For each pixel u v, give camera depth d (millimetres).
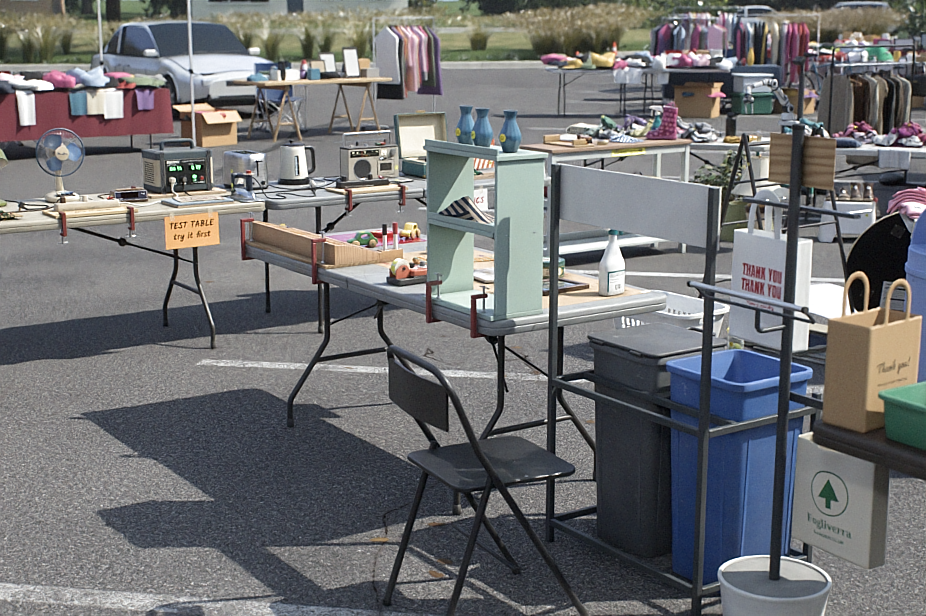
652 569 4080
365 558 4365
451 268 4674
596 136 11880
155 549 4433
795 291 3666
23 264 9342
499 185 4248
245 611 3979
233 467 5226
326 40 38544
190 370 6622
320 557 4372
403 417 5869
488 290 4798
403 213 11704
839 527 3629
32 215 6505
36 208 6694
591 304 4577
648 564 4114
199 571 4261
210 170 7270
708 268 3733
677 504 4197
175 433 5642
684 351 4241
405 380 3750
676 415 4143
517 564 4248
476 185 7713
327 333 5747
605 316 4572
